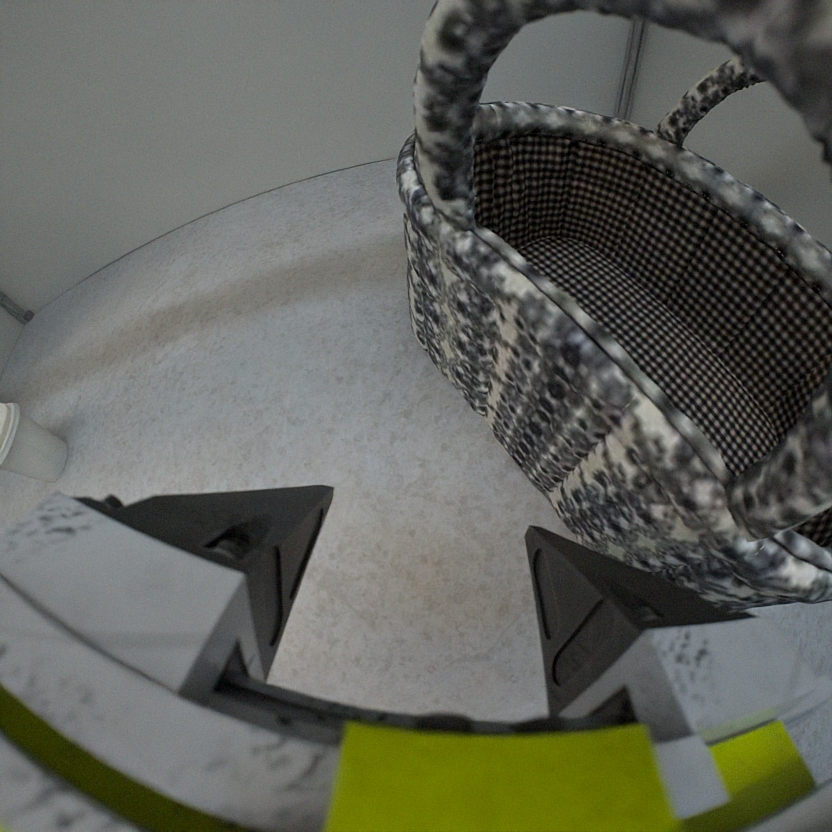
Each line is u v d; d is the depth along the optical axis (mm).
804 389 173
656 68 273
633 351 263
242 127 368
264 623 55
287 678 200
